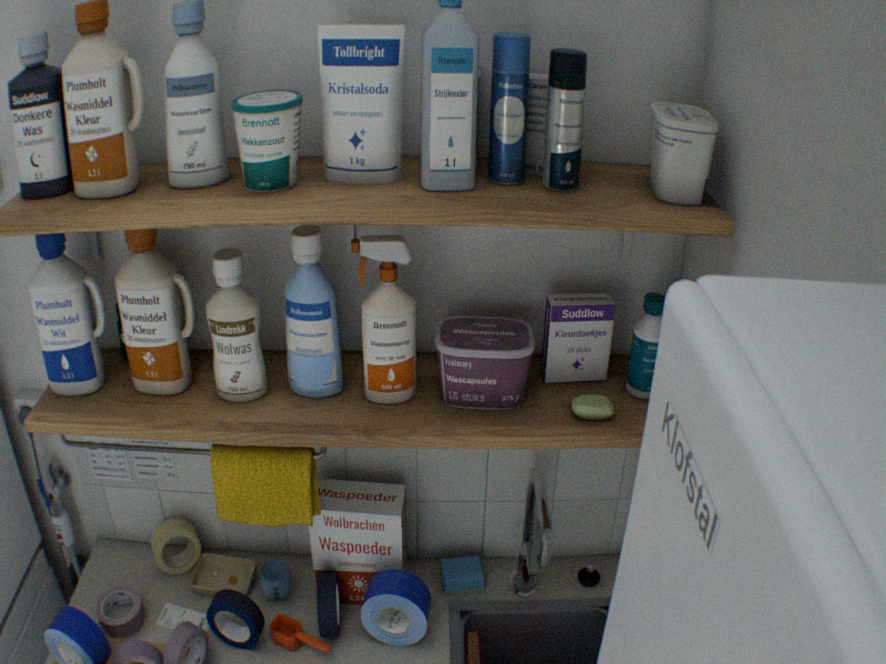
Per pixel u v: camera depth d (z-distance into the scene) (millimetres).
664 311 454
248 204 1015
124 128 1020
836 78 730
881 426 314
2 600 1288
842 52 709
